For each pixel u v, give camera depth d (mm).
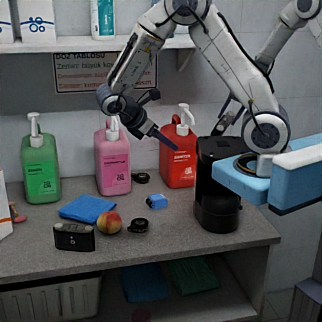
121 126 1768
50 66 1592
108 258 1298
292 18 1226
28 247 1343
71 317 1568
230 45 865
